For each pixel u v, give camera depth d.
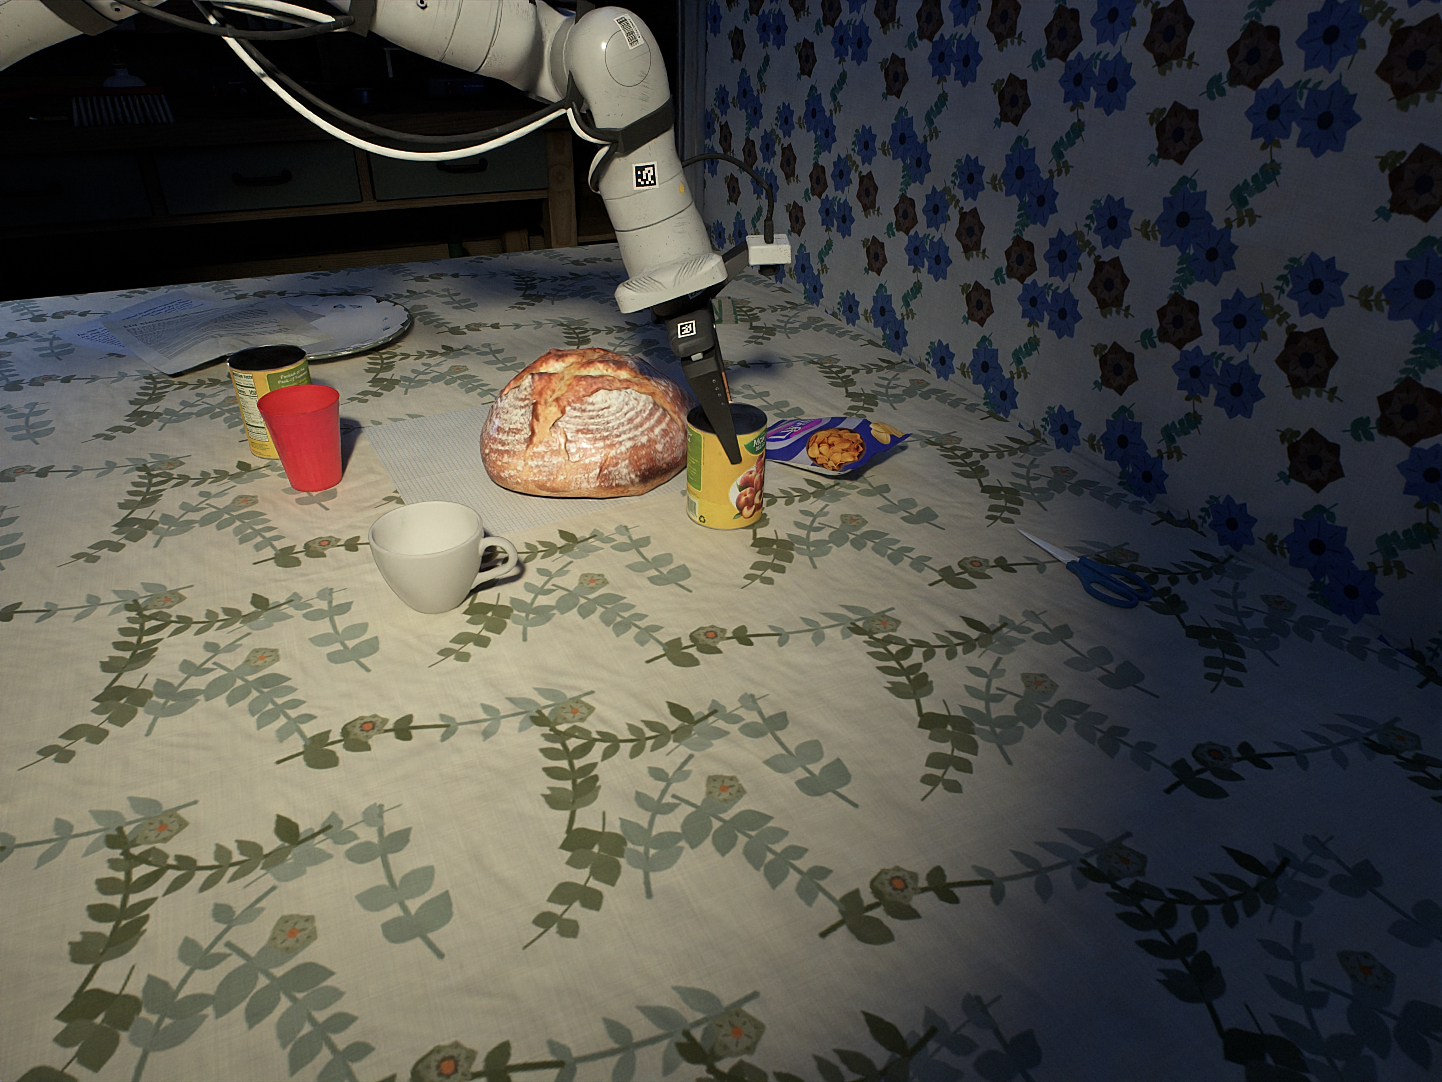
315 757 0.658
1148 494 0.988
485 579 0.797
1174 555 0.906
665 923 0.553
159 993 0.509
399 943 0.538
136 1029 0.492
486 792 0.634
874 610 0.819
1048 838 0.612
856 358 1.322
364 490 0.976
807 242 1.491
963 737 0.689
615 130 0.715
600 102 0.705
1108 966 0.536
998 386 1.161
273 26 2.335
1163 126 0.883
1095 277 0.992
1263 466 0.863
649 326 1.413
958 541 0.918
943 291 1.218
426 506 0.817
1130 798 0.643
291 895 0.563
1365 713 0.721
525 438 0.931
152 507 0.937
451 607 0.798
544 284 1.574
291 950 0.533
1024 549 0.909
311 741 0.671
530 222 2.993
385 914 0.554
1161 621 0.815
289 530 0.907
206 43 2.429
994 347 1.153
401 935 0.542
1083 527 0.946
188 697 0.706
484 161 2.276
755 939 0.545
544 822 0.614
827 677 0.743
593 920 0.553
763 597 0.832
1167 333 0.926
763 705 0.713
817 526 0.936
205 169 2.058
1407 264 0.720
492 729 0.685
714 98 1.672
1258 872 0.593
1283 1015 0.513
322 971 0.522
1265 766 0.672
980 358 1.180
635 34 0.692
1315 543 0.833
